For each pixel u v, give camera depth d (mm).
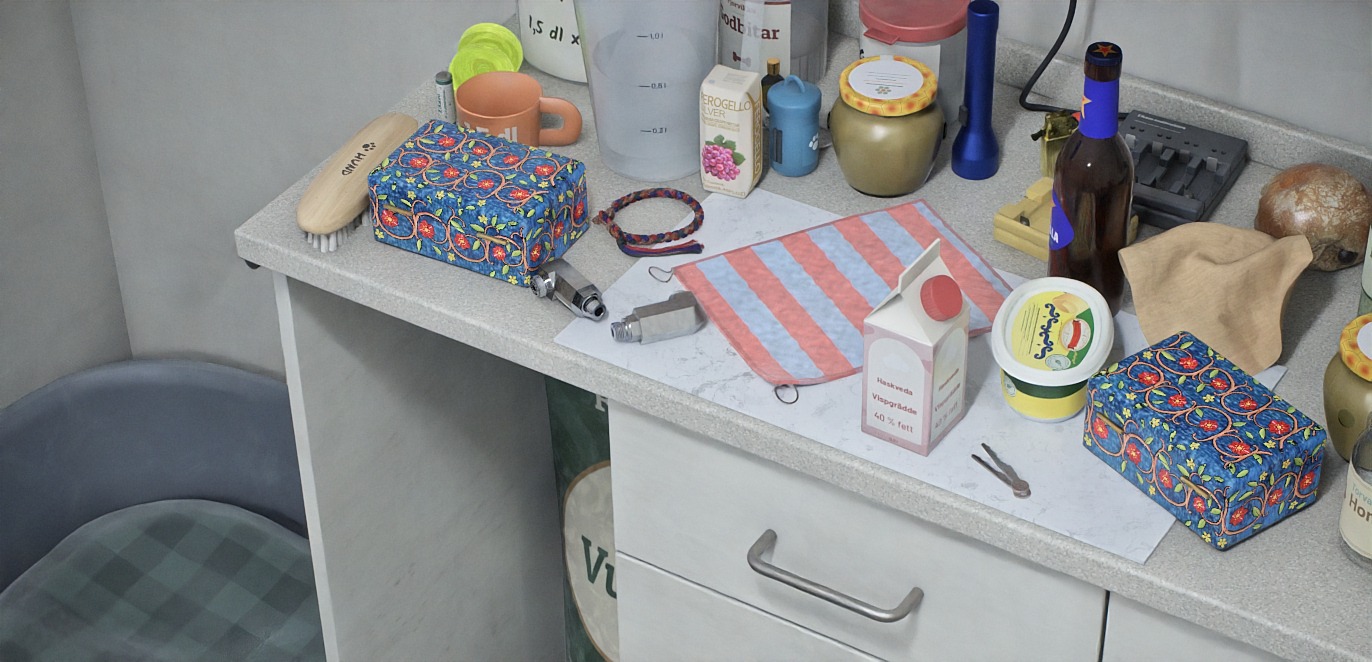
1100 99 1990
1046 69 2339
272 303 3154
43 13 3016
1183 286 2063
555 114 2356
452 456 2636
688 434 2100
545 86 2391
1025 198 2212
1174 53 2275
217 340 3254
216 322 3235
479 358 2616
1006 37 2357
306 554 3176
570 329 2119
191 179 3106
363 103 2871
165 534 3208
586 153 2309
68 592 3147
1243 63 2243
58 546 3203
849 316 2117
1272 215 2150
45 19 3022
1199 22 2244
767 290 2145
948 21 2253
